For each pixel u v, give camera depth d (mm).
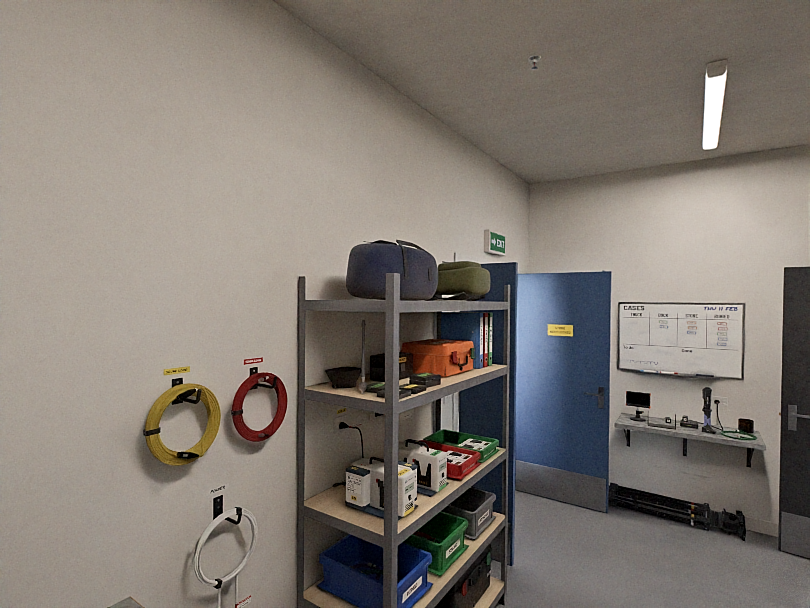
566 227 4244
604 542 3275
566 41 2008
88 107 1228
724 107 2668
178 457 1379
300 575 1876
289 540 1865
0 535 1085
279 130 1788
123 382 1314
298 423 1877
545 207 4355
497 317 2998
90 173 1235
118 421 1304
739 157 3500
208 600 1556
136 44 1330
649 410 3862
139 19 1336
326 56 2007
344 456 2151
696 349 3654
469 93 2518
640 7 1773
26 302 1121
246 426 1610
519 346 4120
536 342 4030
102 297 1264
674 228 3749
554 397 3943
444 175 2956
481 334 2465
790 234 3331
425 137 2743
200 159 1507
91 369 1244
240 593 1666
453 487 2060
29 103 1120
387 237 2423
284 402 1757
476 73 2297
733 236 3524
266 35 1728
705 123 2753
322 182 1997
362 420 2263
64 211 1185
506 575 2609
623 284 3970
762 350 3428
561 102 2621
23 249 1114
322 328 2011
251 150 1678
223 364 1592
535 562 3015
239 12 1625
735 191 3515
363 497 1784
